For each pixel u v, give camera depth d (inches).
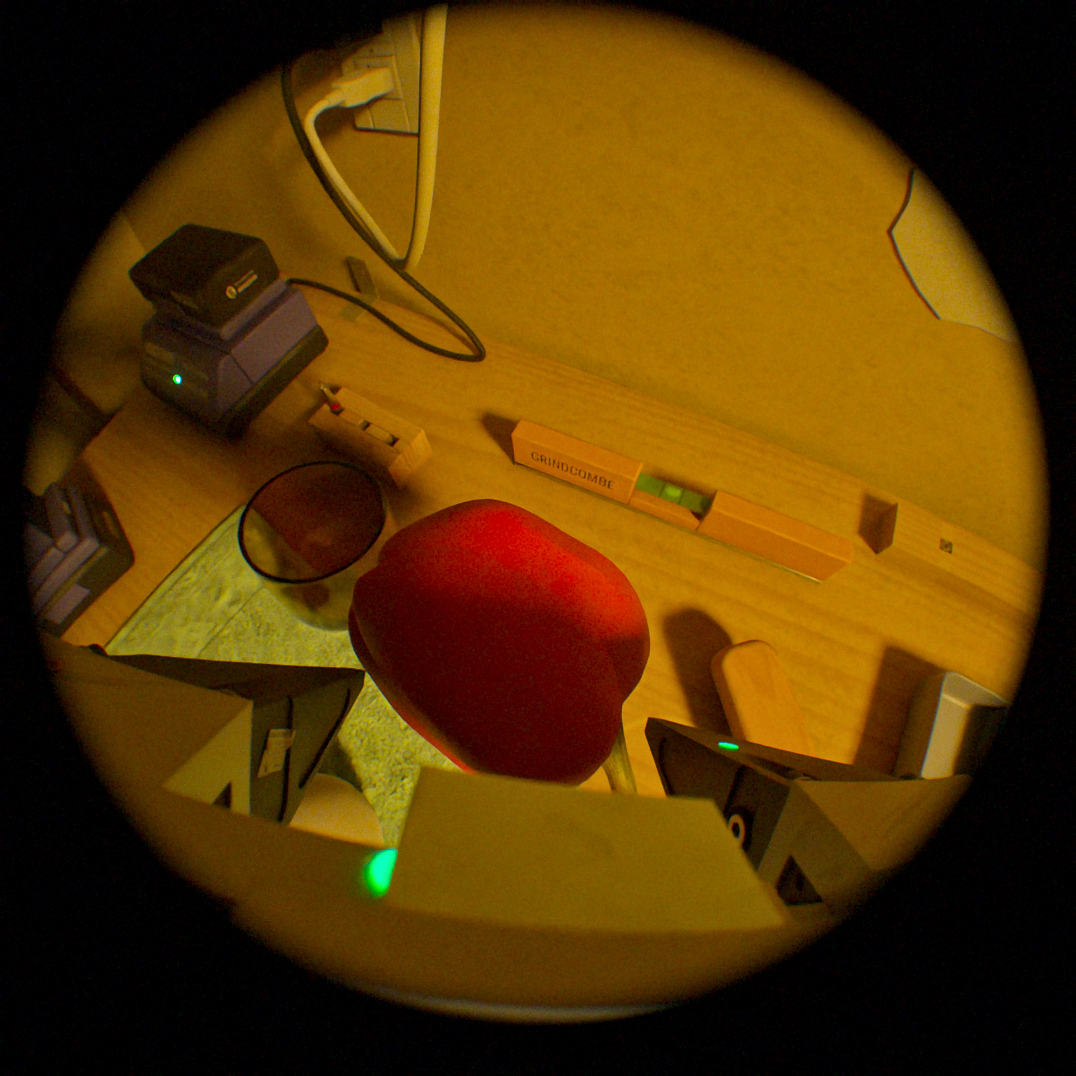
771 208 8.68
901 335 9.26
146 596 11.73
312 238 16.73
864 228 7.98
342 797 7.64
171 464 13.92
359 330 16.49
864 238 8.14
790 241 9.03
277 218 16.63
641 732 9.88
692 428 13.80
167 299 11.96
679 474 13.03
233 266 11.65
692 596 11.32
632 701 10.21
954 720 9.31
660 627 10.98
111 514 12.60
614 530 12.26
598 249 11.61
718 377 13.07
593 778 9.48
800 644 10.63
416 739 9.79
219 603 11.40
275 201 15.82
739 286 10.51
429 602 4.00
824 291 9.50
